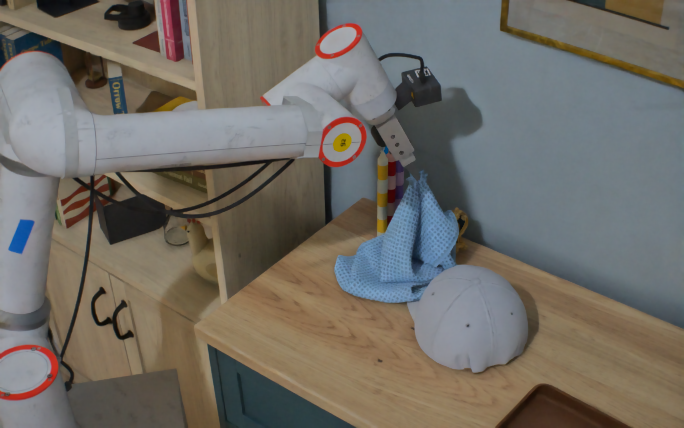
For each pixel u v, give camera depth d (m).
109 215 2.087
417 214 1.607
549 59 1.497
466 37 1.581
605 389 1.432
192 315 1.930
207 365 2.007
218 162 1.235
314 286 1.657
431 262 1.637
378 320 1.580
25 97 1.141
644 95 1.417
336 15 1.741
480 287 1.474
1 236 1.288
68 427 1.333
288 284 1.662
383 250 1.636
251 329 1.564
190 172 1.778
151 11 1.795
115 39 1.700
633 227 1.553
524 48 1.518
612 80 1.441
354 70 1.377
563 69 1.490
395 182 1.695
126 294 2.070
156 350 2.129
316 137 1.271
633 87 1.423
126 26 1.728
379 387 1.449
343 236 1.780
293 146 1.269
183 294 1.982
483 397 1.426
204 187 1.777
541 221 1.676
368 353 1.513
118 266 2.063
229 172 1.671
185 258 2.087
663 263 1.548
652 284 1.584
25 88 1.158
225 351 1.546
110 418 1.492
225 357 1.582
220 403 1.677
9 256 1.296
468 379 1.460
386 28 1.681
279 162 1.788
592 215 1.597
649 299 1.604
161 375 1.578
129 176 1.837
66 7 1.841
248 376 1.566
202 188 1.782
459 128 1.691
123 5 1.765
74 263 2.167
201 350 1.991
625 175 1.513
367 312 1.598
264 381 1.540
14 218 1.268
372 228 1.801
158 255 2.096
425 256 1.642
